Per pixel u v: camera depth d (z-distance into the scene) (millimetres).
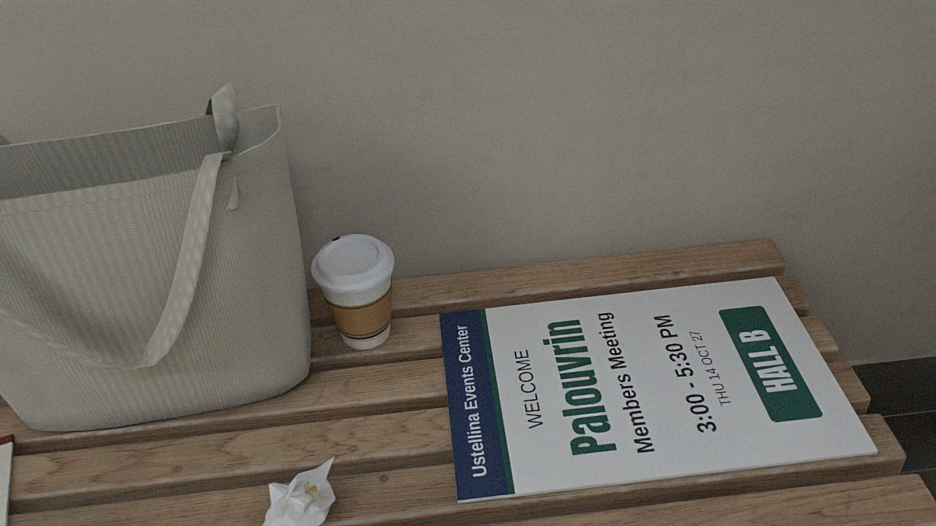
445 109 985
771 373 933
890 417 1424
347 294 937
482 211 1084
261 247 826
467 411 919
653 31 948
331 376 980
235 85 941
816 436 862
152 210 774
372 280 935
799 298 1032
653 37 952
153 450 911
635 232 1130
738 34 960
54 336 832
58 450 947
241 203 791
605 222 1114
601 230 1122
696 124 1031
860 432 863
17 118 942
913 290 1250
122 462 901
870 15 960
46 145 831
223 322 863
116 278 805
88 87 926
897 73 1012
